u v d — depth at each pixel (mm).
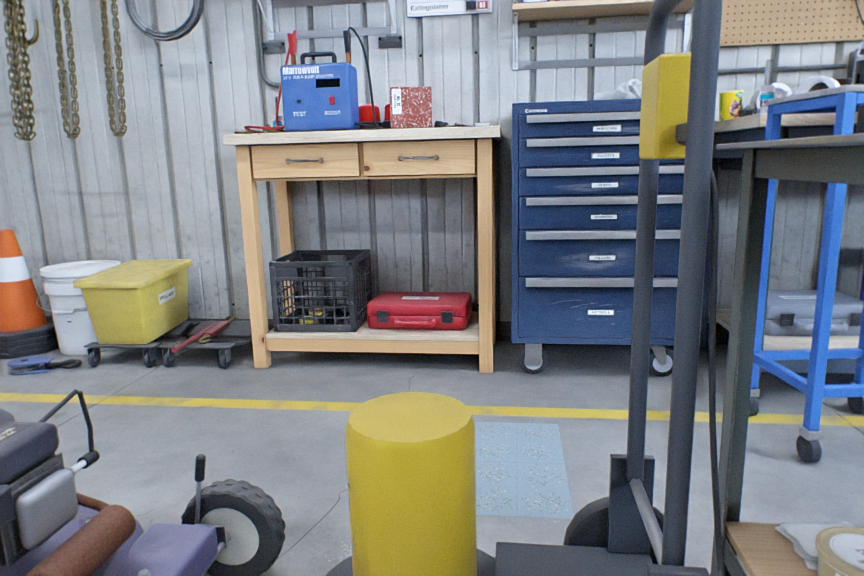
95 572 946
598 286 2081
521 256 2128
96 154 2753
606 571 987
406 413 874
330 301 2754
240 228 2738
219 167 2712
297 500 1450
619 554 1028
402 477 801
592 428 1797
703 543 1252
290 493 1481
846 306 2079
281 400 2070
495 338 2652
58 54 2521
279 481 1539
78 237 2848
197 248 2785
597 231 2060
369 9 2476
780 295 2243
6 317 2652
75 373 2397
